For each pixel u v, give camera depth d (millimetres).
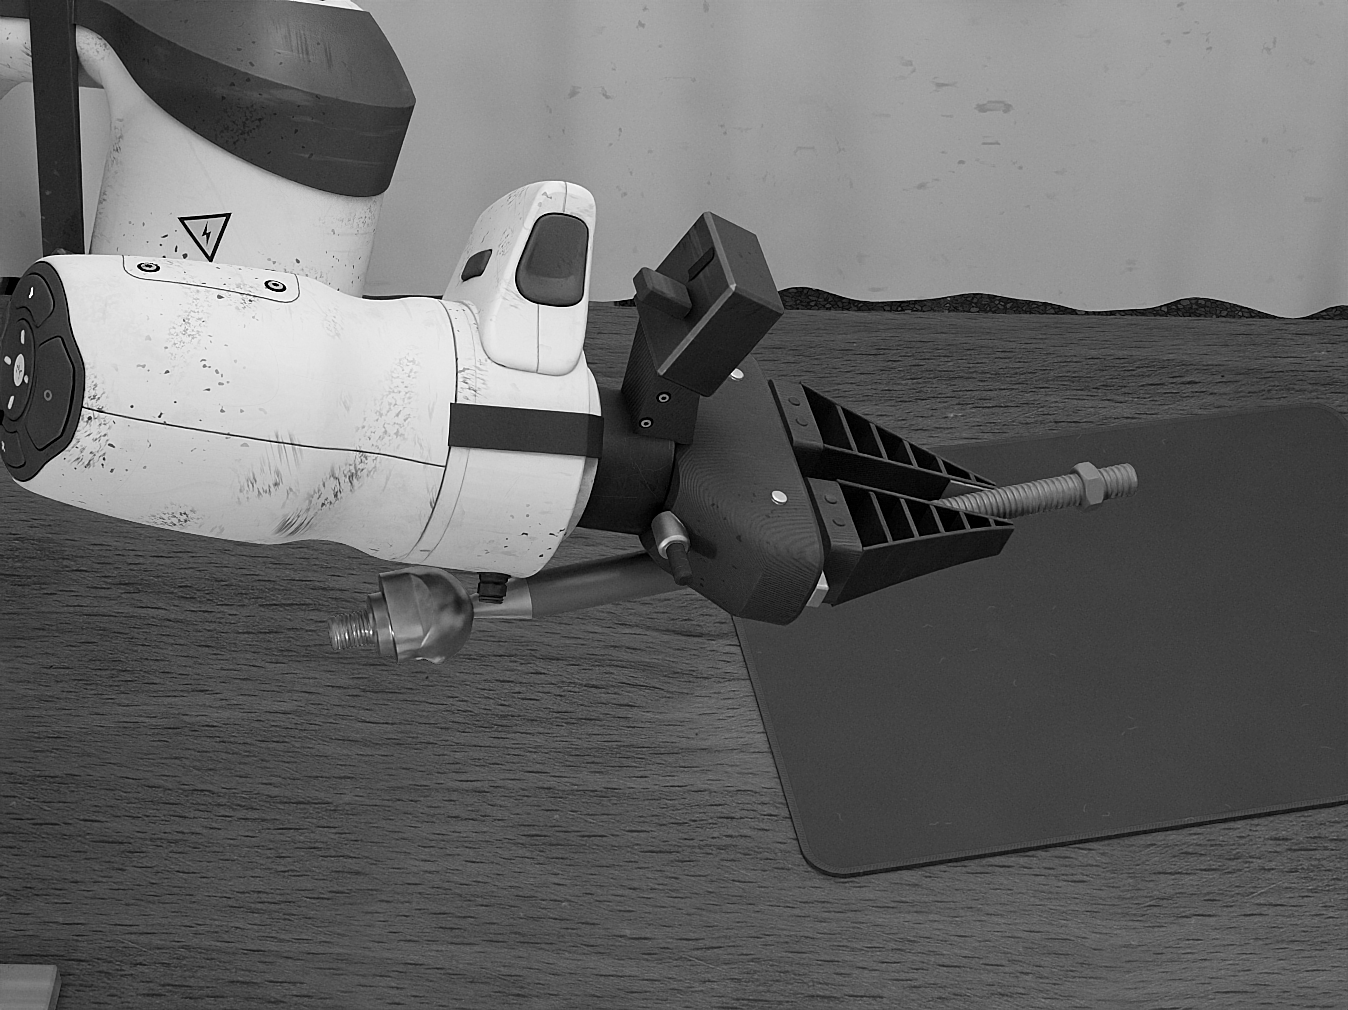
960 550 881
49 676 1243
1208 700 1236
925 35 1351
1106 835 1172
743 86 1371
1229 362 1437
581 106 1378
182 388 744
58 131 854
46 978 1091
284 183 817
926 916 1139
